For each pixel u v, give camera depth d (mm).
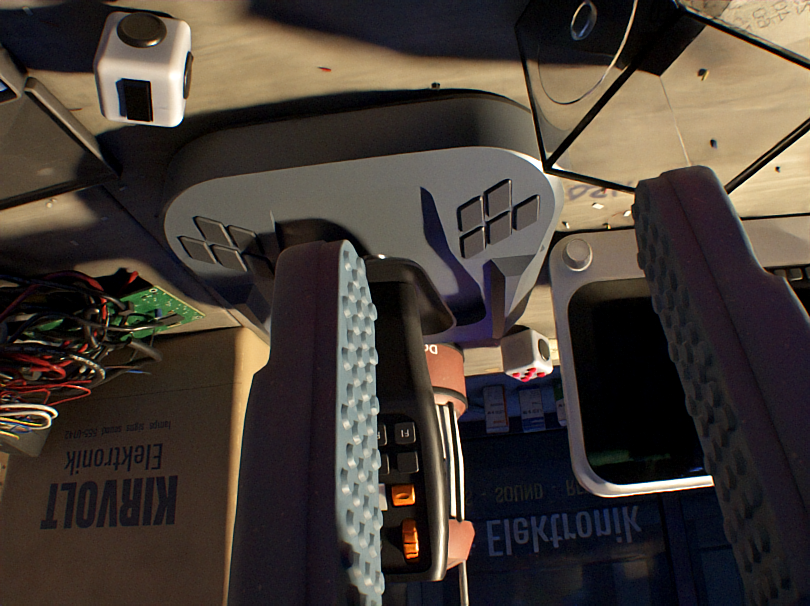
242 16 246
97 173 323
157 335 516
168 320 468
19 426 430
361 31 257
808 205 385
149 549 447
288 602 62
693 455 351
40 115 281
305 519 68
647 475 351
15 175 318
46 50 252
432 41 264
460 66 277
